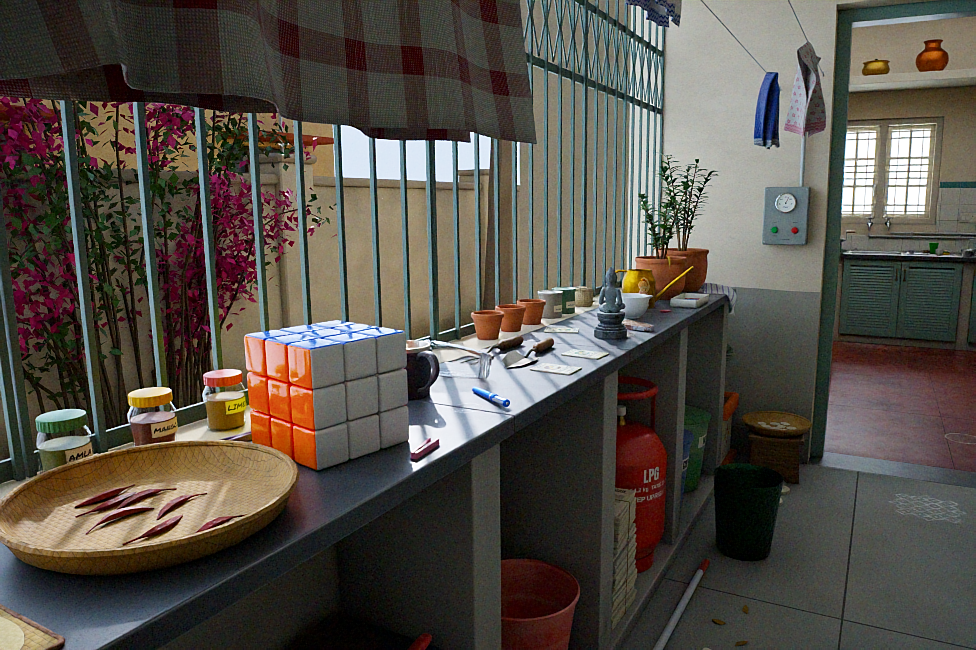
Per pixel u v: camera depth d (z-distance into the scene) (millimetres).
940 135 6362
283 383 1022
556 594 1866
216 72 274
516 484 1931
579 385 1521
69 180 992
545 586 1890
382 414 1074
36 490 854
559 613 1652
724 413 3268
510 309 2057
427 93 436
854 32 6527
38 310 3660
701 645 2026
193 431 1181
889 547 2578
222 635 1150
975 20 6041
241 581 724
